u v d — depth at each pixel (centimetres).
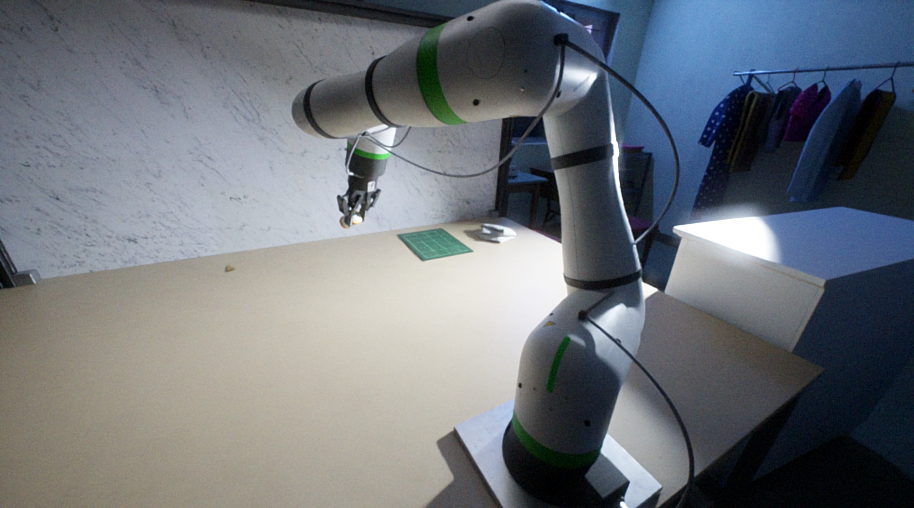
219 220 119.5
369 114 53.2
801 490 120.2
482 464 52.3
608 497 42.1
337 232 141.3
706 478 101.6
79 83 92.2
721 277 95.6
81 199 100.7
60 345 75.9
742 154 253.9
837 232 105.4
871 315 92.2
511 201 325.2
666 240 343.1
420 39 41.8
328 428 58.5
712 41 283.7
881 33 207.8
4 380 66.2
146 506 46.5
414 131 141.3
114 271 108.8
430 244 137.6
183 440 55.7
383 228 150.6
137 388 65.3
